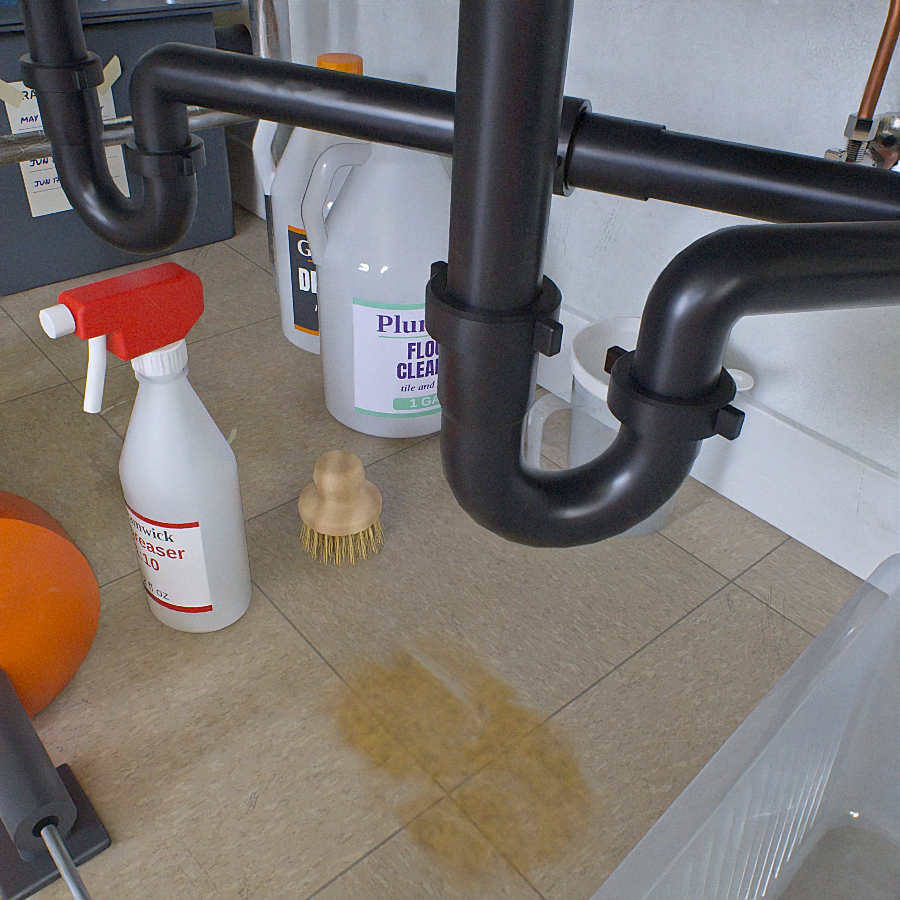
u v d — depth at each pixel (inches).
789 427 28.65
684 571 28.57
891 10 20.33
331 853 20.42
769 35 25.04
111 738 22.66
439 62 35.78
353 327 31.11
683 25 26.96
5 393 35.33
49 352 38.03
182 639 25.41
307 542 28.69
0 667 19.84
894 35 20.52
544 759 22.68
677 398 14.75
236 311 41.77
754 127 26.37
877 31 22.84
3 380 36.09
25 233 41.12
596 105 30.54
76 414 34.34
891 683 25.17
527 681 24.70
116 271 44.72
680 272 14.05
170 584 24.37
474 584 27.70
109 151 41.84
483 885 19.96
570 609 27.00
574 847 20.78
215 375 37.07
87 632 22.46
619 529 16.43
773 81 25.42
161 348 21.22
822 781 22.49
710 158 18.69
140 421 22.22
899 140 23.09
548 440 34.23
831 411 27.79
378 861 20.31
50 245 42.14
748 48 25.64
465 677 24.72
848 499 27.91
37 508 21.90
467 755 22.69
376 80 21.14
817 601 27.71
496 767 22.44
